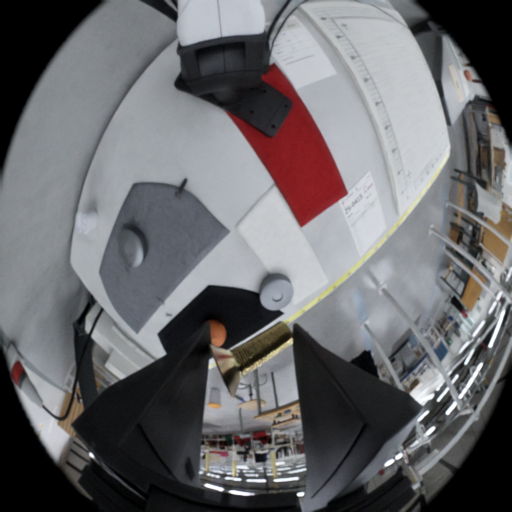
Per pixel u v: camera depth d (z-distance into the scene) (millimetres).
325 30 106
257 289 338
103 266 267
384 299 1850
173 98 165
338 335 2003
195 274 308
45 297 135
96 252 251
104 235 240
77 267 254
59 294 227
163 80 143
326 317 1770
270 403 3020
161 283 306
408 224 1348
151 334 379
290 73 166
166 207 242
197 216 258
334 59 146
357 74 149
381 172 249
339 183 255
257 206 264
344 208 278
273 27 113
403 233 1394
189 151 212
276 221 278
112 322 362
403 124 184
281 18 102
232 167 233
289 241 297
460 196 971
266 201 262
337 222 291
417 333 1015
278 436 4760
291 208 268
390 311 2046
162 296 320
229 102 167
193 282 315
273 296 322
